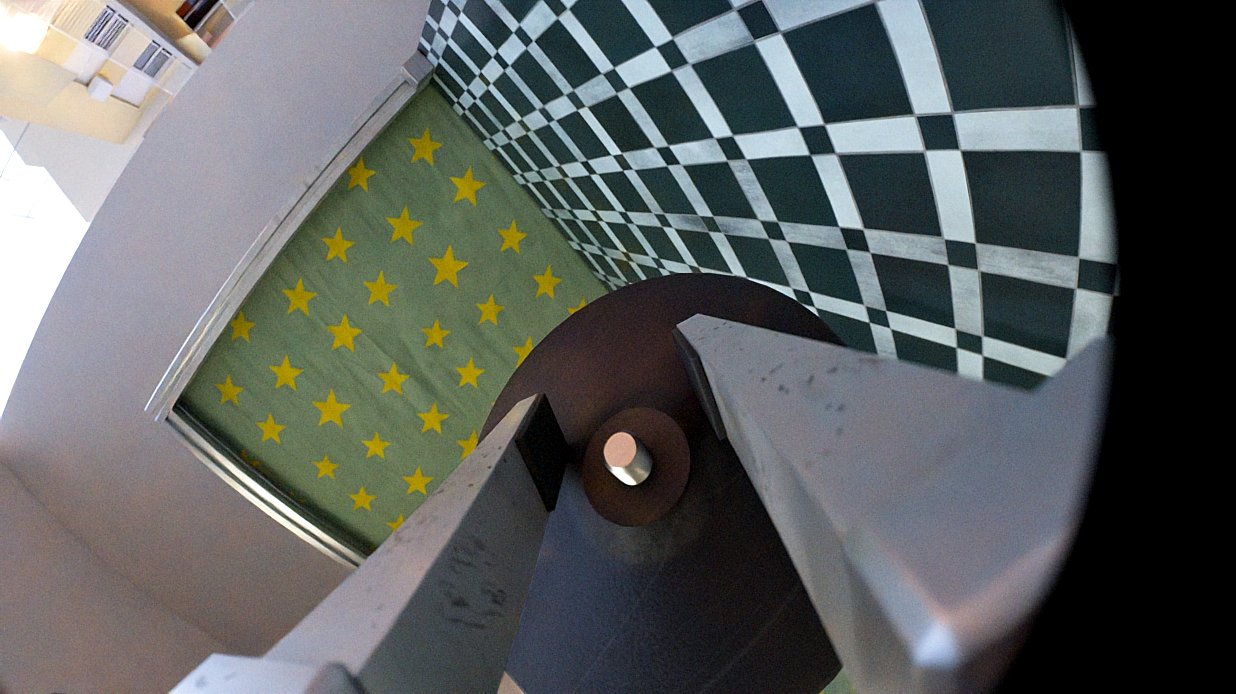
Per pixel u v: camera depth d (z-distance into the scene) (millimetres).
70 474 1055
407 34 1191
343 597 50
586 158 469
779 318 111
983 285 147
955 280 165
